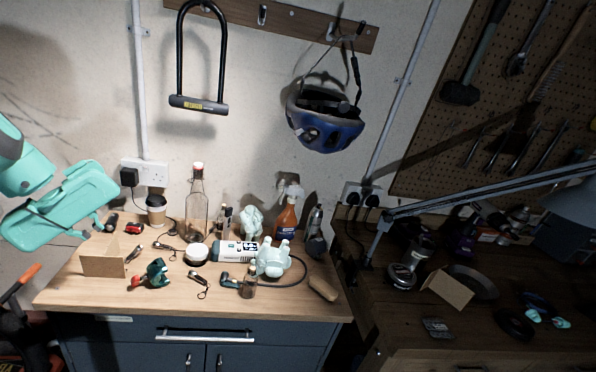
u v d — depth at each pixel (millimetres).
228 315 686
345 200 1031
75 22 708
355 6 744
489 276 944
